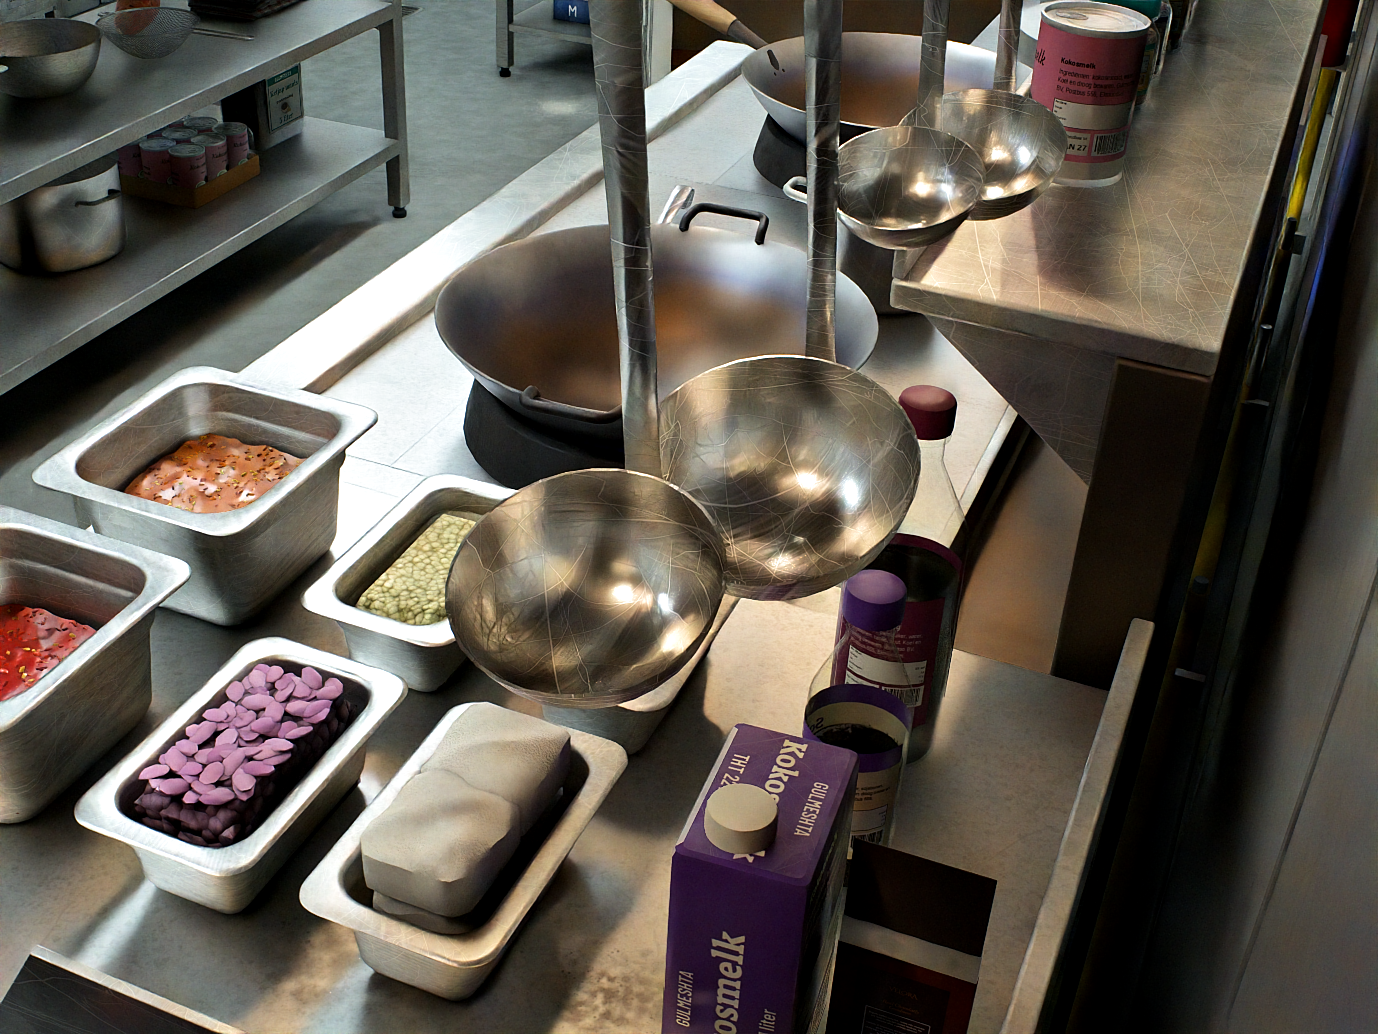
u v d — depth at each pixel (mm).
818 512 654
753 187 2082
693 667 947
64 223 3069
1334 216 2250
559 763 845
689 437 655
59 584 979
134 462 1095
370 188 4073
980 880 697
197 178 3399
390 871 776
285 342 1625
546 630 494
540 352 1581
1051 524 1537
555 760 838
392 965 801
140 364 3246
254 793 836
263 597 1060
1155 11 1245
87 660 869
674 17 4260
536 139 4417
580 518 499
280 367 1581
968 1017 739
